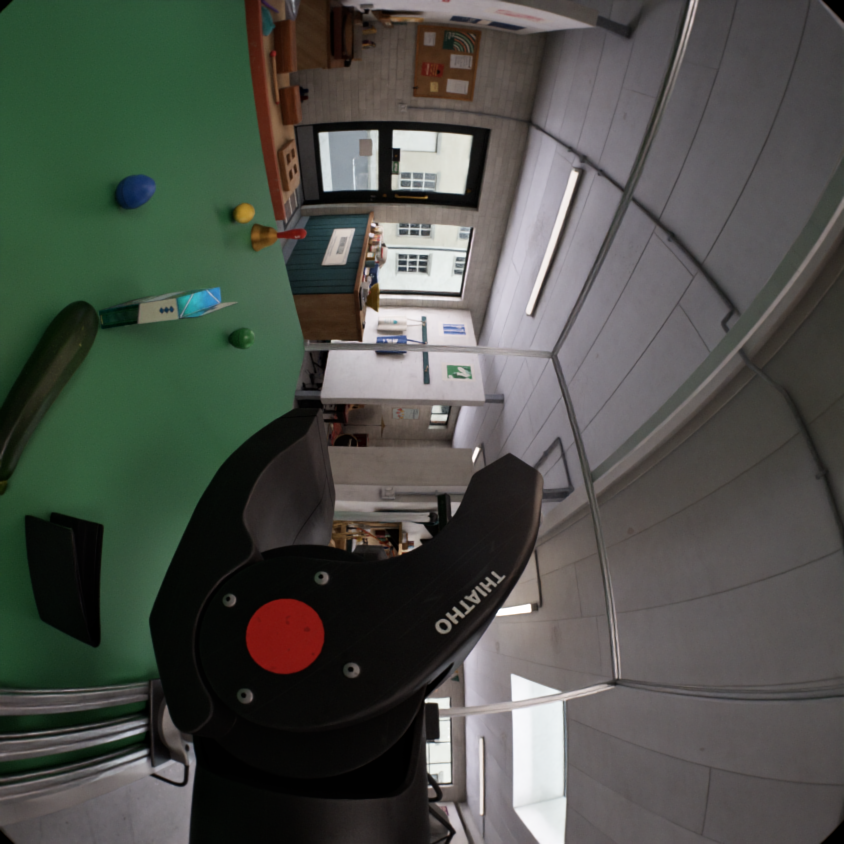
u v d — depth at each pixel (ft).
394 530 9.175
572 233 7.381
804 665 1.477
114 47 0.424
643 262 4.910
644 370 5.191
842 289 1.493
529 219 10.104
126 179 0.776
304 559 0.259
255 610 0.219
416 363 14.300
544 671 7.924
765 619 2.255
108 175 0.740
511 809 7.350
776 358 2.533
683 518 4.091
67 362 0.657
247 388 2.366
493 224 12.533
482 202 11.718
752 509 2.840
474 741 13.743
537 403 10.195
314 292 9.074
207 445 1.800
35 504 0.616
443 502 2.899
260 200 2.177
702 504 3.735
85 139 0.557
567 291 7.980
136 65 0.582
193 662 0.177
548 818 6.086
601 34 3.812
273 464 0.355
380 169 10.996
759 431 2.828
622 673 4.714
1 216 0.365
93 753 0.483
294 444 0.387
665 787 2.491
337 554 0.311
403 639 0.214
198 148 1.245
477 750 12.930
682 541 4.039
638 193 4.640
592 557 6.590
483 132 9.690
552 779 7.852
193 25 0.721
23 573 0.515
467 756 14.638
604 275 6.227
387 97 8.234
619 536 5.714
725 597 2.987
